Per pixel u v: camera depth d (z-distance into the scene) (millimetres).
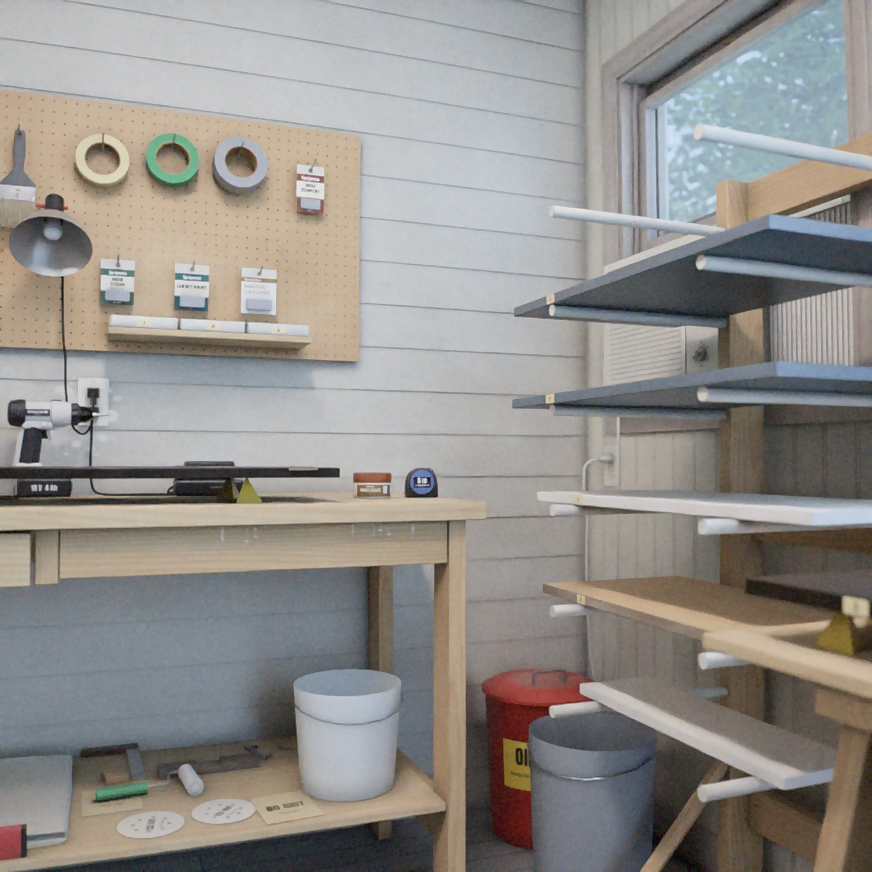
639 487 2281
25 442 1877
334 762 1746
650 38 2221
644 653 2249
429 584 2346
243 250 2162
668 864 2033
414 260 2352
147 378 2094
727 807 1756
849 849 885
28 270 1980
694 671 2057
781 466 1802
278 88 2229
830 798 902
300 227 2216
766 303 1622
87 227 2029
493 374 2430
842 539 1556
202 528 1585
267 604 2186
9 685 1967
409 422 2336
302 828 1640
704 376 1218
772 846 1802
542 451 2481
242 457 2173
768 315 1914
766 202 1746
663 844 1707
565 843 1810
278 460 2205
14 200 1924
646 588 1718
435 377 2366
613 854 1789
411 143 2359
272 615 2192
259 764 1950
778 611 1447
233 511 1570
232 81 2186
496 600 2418
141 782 1772
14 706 1968
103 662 2041
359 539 1693
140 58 2106
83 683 2025
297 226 2213
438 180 2383
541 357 2488
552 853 1832
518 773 2127
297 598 2214
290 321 2201
